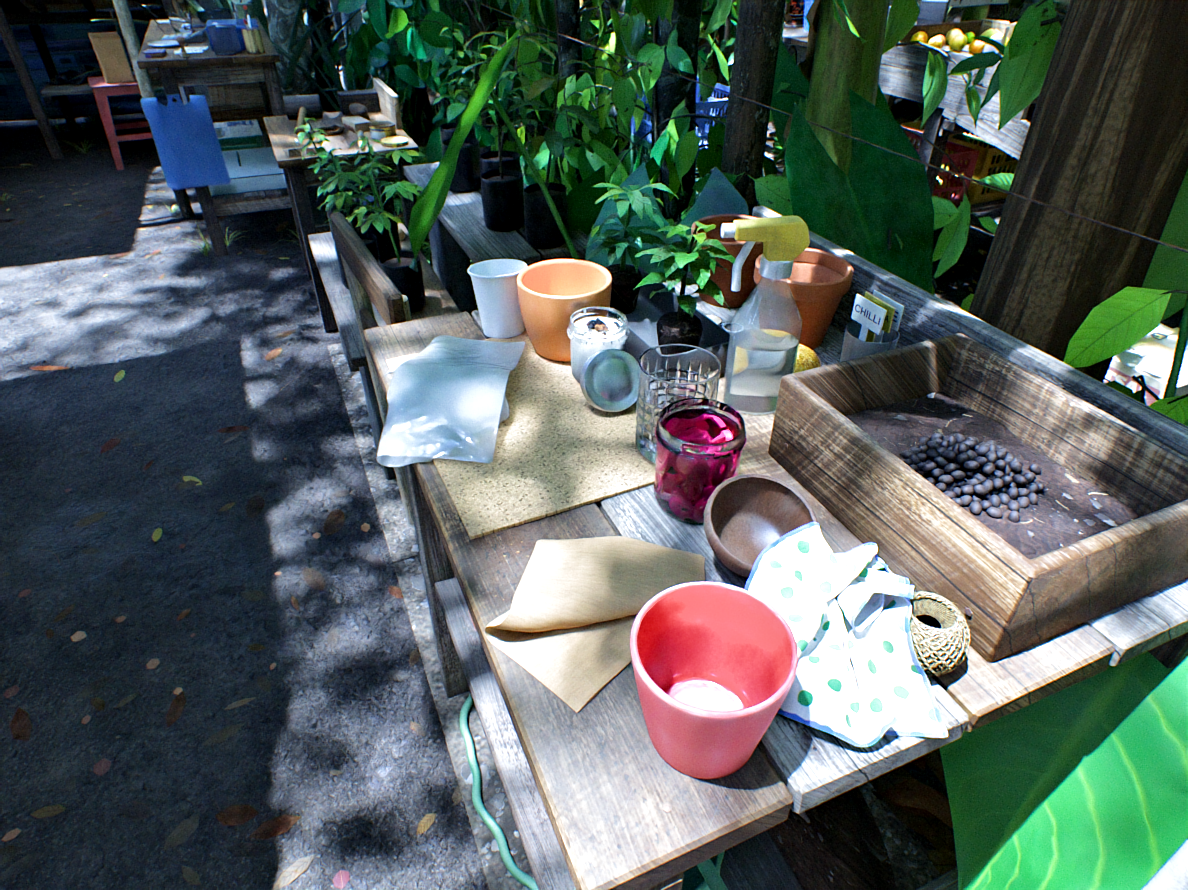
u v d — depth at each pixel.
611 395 0.847
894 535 0.648
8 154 4.552
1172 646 0.677
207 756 1.351
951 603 0.567
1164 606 0.633
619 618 0.615
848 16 1.281
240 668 1.505
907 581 0.640
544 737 0.530
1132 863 0.682
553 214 1.640
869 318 0.871
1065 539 0.638
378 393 1.613
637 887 0.465
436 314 1.909
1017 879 0.747
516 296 0.984
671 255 0.854
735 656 0.539
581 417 0.854
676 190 1.843
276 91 3.030
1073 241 0.950
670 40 1.671
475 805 1.260
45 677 1.489
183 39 2.830
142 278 3.074
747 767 0.512
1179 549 0.613
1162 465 0.649
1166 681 0.685
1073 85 0.891
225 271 3.138
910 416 0.799
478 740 1.371
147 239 3.431
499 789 1.295
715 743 0.461
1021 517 0.659
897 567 0.654
